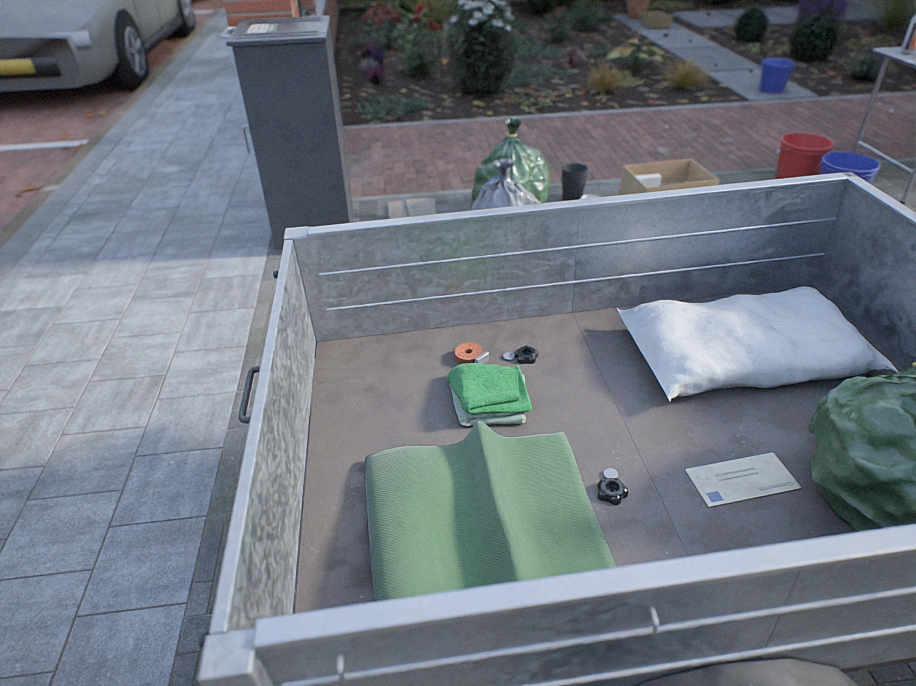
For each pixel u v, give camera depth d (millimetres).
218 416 2413
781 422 1596
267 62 2838
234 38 2803
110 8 5839
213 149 4682
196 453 2264
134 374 2624
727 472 1475
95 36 5585
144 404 2476
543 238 1850
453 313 1964
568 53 6756
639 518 1390
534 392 1730
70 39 5467
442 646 909
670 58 6510
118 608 1796
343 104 5486
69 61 5550
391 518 1328
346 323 1936
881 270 1772
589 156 4423
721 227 1904
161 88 5991
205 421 2392
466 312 1968
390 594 1172
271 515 1175
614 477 1475
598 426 1617
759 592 931
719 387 1668
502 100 5496
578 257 1903
